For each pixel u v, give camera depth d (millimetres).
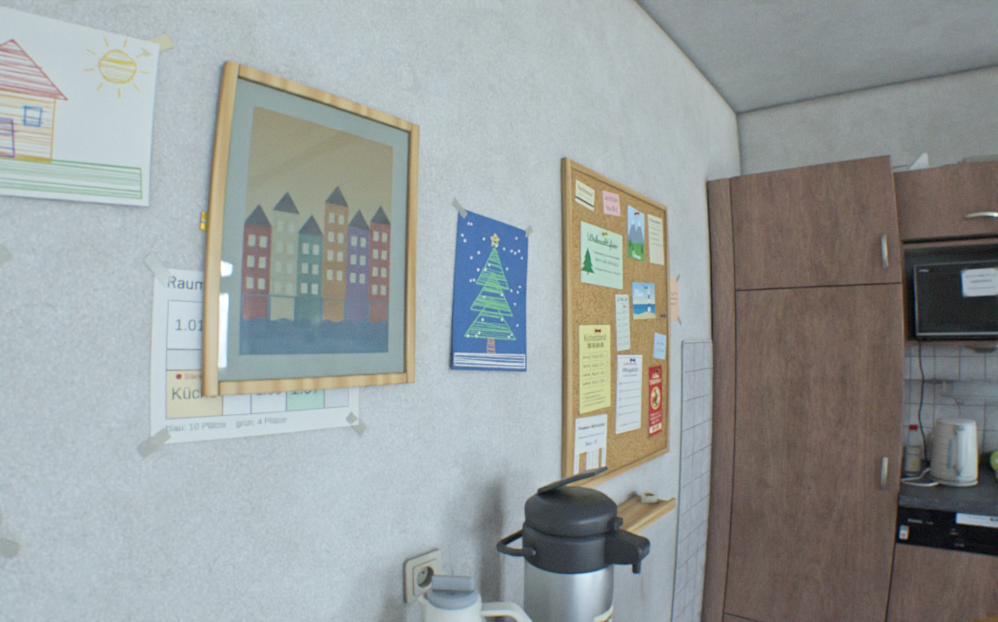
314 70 724
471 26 987
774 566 1740
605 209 1337
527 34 1129
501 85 1051
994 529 1277
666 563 1636
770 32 1711
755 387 1846
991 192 1490
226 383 608
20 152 447
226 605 596
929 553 1398
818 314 1706
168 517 555
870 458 1557
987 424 1693
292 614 665
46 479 459
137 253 545
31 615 432
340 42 758
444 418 904
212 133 612
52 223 475
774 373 1802
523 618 683
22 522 437
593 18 1371
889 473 1511
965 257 1774
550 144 1178
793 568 1693
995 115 1693
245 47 642
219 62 615
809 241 1734
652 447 1518
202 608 573
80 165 493
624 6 1535
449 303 923
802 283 1748
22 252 452
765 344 1829
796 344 1754
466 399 947
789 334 1772
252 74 636
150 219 556
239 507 624
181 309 582
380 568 785
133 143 536
